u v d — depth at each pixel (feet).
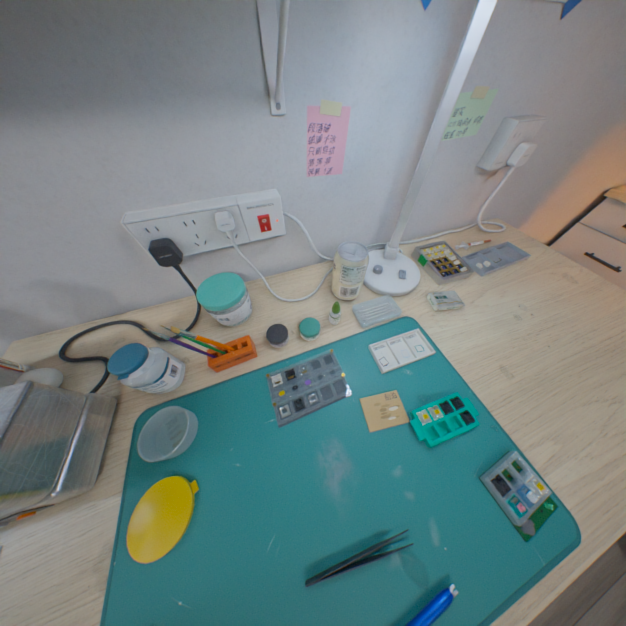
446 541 0.697
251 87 0.786
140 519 0.712
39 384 0.692
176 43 0.652
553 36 1.034
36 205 0.818
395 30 0.810
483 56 0.989
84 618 0.605
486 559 0.673
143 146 0.801
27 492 0.595
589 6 0.991
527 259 1.659
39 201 0.812
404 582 0.643
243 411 0.944
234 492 0.772
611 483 0.800
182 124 0.794
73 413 0.763
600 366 1.098
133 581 0.642
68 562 0.671
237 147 0.911
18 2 0.522
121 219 0.892
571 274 1.550
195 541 0.694
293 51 0.755
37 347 1.151
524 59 1.067
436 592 0.631
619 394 1.008
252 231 1.136
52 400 0.710
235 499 0.760
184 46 0.661
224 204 0.981
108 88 0.670
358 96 0.930
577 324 1.266
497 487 0.750
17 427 0.608
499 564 0.667
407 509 0.745
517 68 1.089
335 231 1.493
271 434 0.888
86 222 0.918
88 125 0.712
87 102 0.675
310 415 0.935
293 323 1.260
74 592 0.634
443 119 0.899
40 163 0.738
